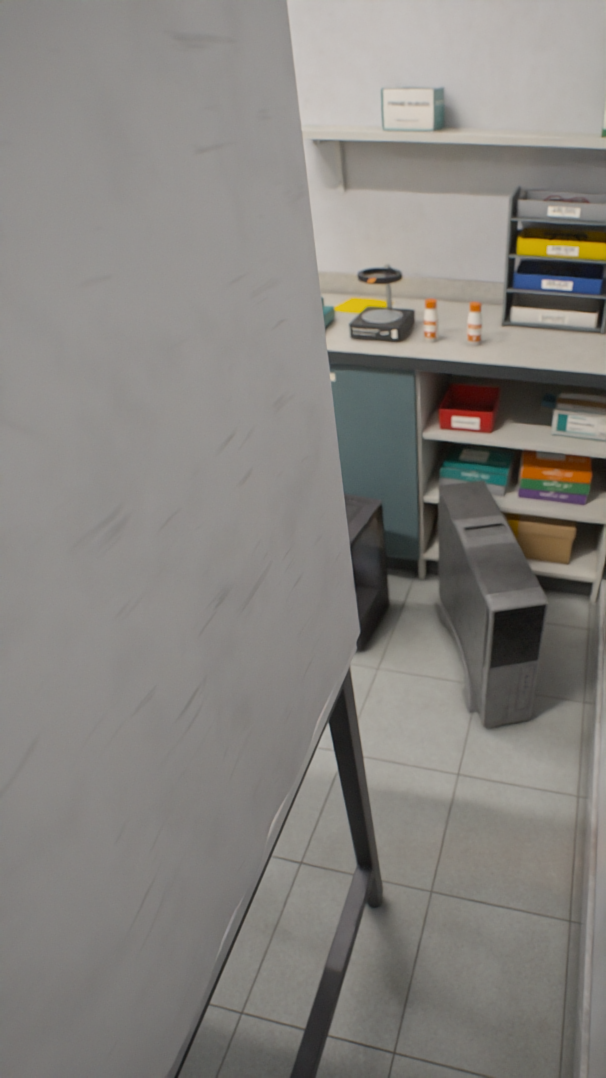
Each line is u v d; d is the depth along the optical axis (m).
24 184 0.264
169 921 0.467
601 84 1.713
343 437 1.990
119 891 0.397
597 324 1.952
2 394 0.267
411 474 2.028
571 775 1.705
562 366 1.706
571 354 1.778
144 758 0.413
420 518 2.158
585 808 1.629
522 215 1.768
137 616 0.380
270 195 0.470
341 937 1.180
